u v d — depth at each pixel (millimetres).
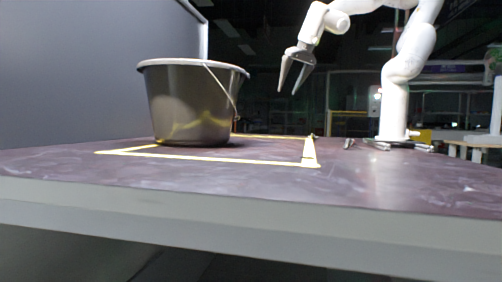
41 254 884
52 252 921
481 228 271
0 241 764
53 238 922
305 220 307
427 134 3810
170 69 768
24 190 385
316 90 13461
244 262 925
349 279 1135
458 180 455
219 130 850
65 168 454
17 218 404
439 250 289
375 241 302
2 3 641
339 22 982
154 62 761
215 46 14445
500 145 1955
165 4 1327
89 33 890
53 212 390
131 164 512
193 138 814
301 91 13664
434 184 419
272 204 313
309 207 305
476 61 3986
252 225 320
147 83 830
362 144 1173
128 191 351
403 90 1051
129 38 1082
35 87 726
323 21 977
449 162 677
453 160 719
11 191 390
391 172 512
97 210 374
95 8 910
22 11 685
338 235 300
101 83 950
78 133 866
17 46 677
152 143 927
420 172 522
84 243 1051
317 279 838
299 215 308
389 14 9903
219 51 14418
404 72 975
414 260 295
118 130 1044
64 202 373
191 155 661
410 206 302
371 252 304
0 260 767
